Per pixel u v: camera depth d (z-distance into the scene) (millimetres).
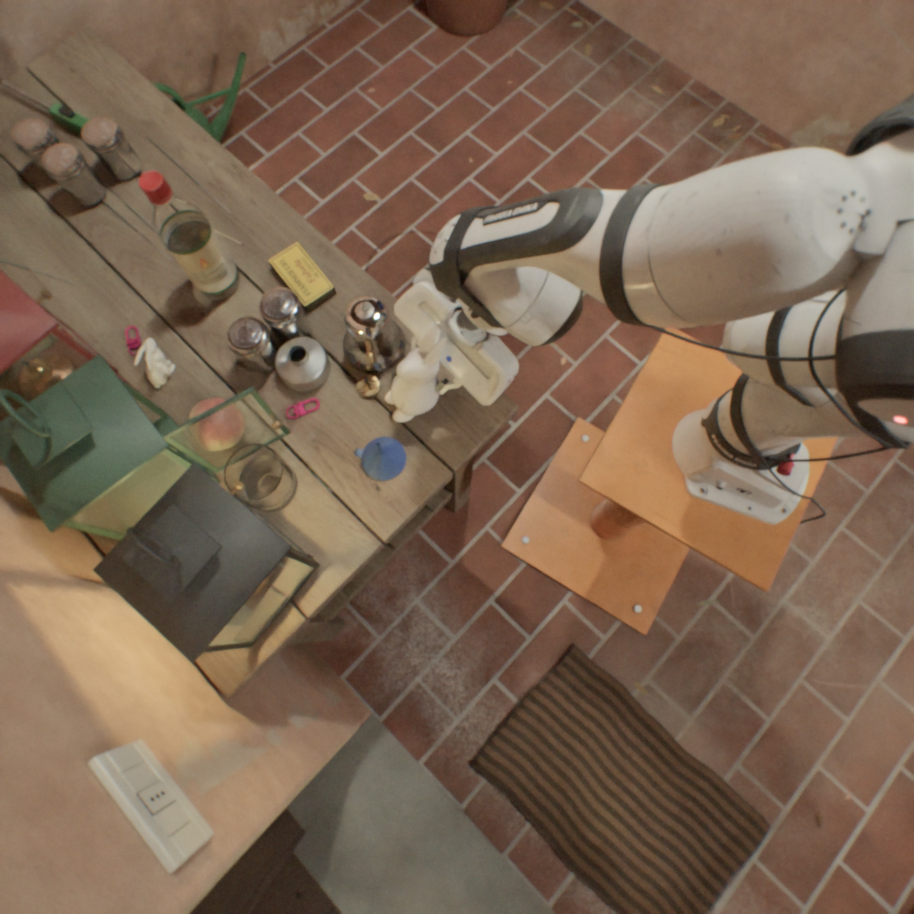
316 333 994
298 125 2086
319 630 1311
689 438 939
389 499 909
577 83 2144
